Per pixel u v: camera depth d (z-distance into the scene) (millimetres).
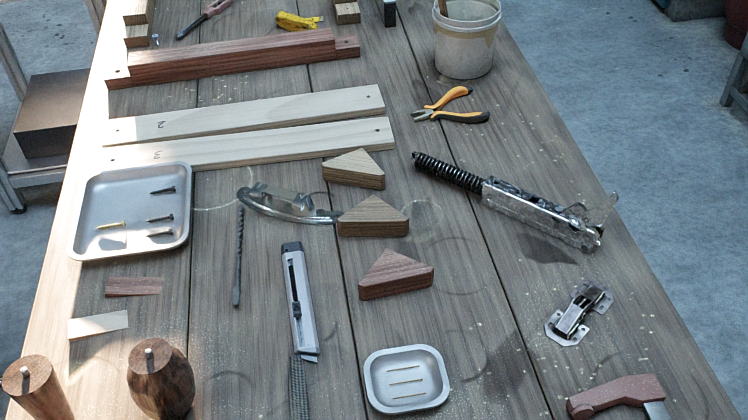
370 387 762
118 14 1421
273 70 1253
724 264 1865
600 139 2264
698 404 752
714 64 2560
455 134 1104
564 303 856
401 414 754
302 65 1263
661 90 2451
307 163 1063
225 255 930
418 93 1188
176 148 1075
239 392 779
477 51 1171
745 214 1998
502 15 2866
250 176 1045
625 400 746
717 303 1772
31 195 2147
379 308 858
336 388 779
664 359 794
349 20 1360
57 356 821
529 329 829
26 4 3059
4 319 1802
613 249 917
